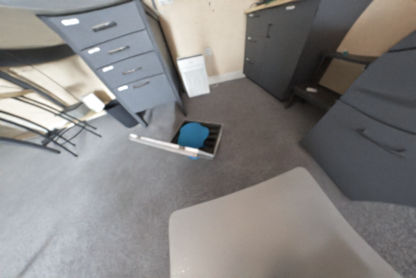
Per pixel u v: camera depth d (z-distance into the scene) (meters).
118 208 0.512
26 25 0.400
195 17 0.900
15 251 0.423
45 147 0.804
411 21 0.403
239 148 0.704
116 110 0.821
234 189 0.533
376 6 0.451
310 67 0.705
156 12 0.693
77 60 0.834
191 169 0.642
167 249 0.382
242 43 1.196
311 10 0.441
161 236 0.418
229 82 1.473
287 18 0.584
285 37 0.660
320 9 0.418
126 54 0.528
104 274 0.333
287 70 0.750
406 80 0.206
